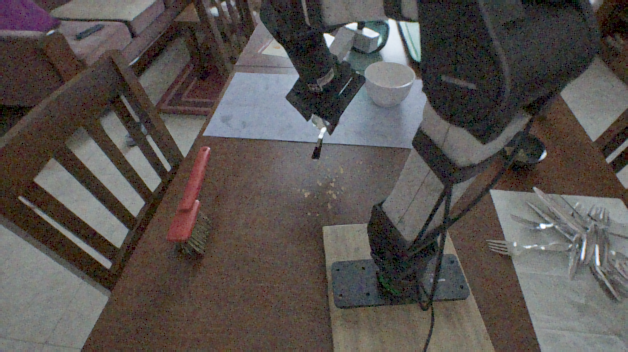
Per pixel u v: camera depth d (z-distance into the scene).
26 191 0.559
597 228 0.519
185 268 0.530
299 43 0.421
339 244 0.540
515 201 0.605
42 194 0.586
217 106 0.832
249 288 0.504
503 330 0.454
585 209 0.589
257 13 2.039
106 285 0.696
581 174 0.647
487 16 0.166
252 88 0.882
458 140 0.231
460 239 0.554
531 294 0.487
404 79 0.817
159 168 0.895
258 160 0.695
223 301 0.491
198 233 0.552
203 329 0.465
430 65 0.210
